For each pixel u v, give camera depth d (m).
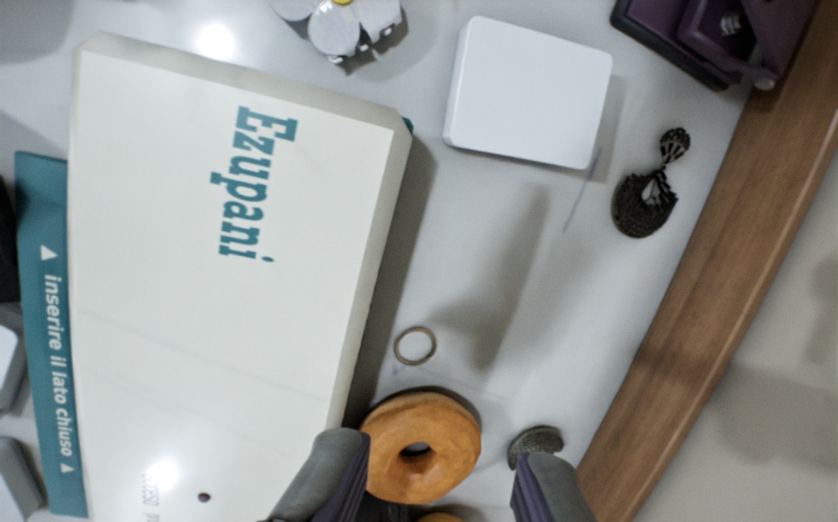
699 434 0.265
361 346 0.270
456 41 0.214
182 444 0.171
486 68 0.201
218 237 0.143
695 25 0.200
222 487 0.184
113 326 0.147
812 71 0.216
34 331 0.182
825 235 0.210
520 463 0.088
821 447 0.191
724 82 0.239
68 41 0.177
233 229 0.143
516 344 0.294
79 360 0.149
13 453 0.240
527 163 0.247
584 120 0.221
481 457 0.330
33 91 0.181
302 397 0.174
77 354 0.150
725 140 0.269
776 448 0.213
